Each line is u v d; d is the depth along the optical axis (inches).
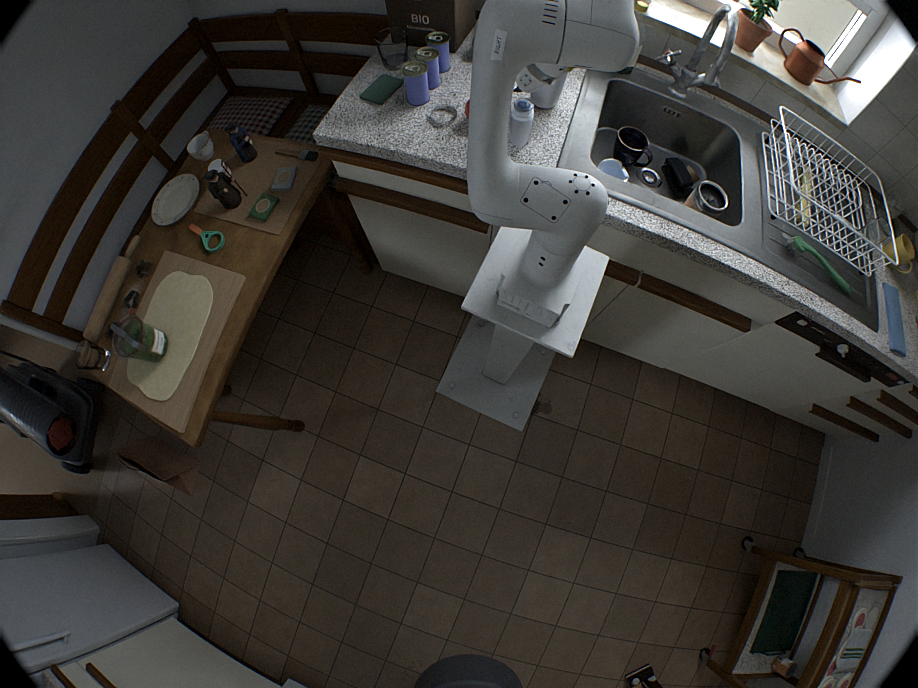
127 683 26.63
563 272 22.20
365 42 42.08
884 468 38.32
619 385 60.42
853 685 20.50
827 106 25.82
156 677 31.44
